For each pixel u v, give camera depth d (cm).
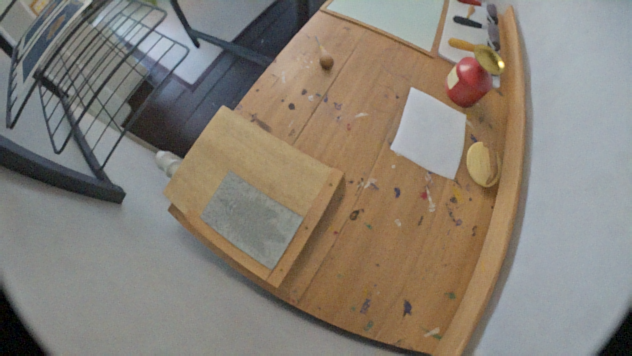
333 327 30.8
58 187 14.6
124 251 17.7
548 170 27.7
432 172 39.0
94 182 21.2
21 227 5.6
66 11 16.1
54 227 9.9
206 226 31.2
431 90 47.2
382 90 46.8
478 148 39.9
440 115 44.3
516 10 60.7
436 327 25.5
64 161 20.0
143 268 17.9
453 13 60.9
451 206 35.9
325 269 31.5
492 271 25.3
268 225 31.7
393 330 26.0
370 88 47.0
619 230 8.1
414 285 29.8
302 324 27.6
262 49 166.3
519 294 19.3
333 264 31.9
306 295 29.4
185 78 153.5
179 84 151.6
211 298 22.1
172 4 122.7
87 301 7.2
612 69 15.8
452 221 34.7
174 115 139.9
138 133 132.6
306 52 51.0
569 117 26.0
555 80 32.9
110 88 126.4
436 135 42.3
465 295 27.4
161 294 16.0
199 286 23.1
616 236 8.2
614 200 10.8
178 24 183.1
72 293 6.5
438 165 39.5
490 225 33.2
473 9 58.9
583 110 22.4
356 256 32.5
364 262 32.0
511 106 44.0
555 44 34.6
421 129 42.8
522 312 16.3
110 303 9.2
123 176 37.3
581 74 24.3
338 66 49.4
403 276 30.7
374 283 30.3
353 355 22.2
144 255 20.5
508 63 52.0
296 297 29.1
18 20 34.1
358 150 40.9
